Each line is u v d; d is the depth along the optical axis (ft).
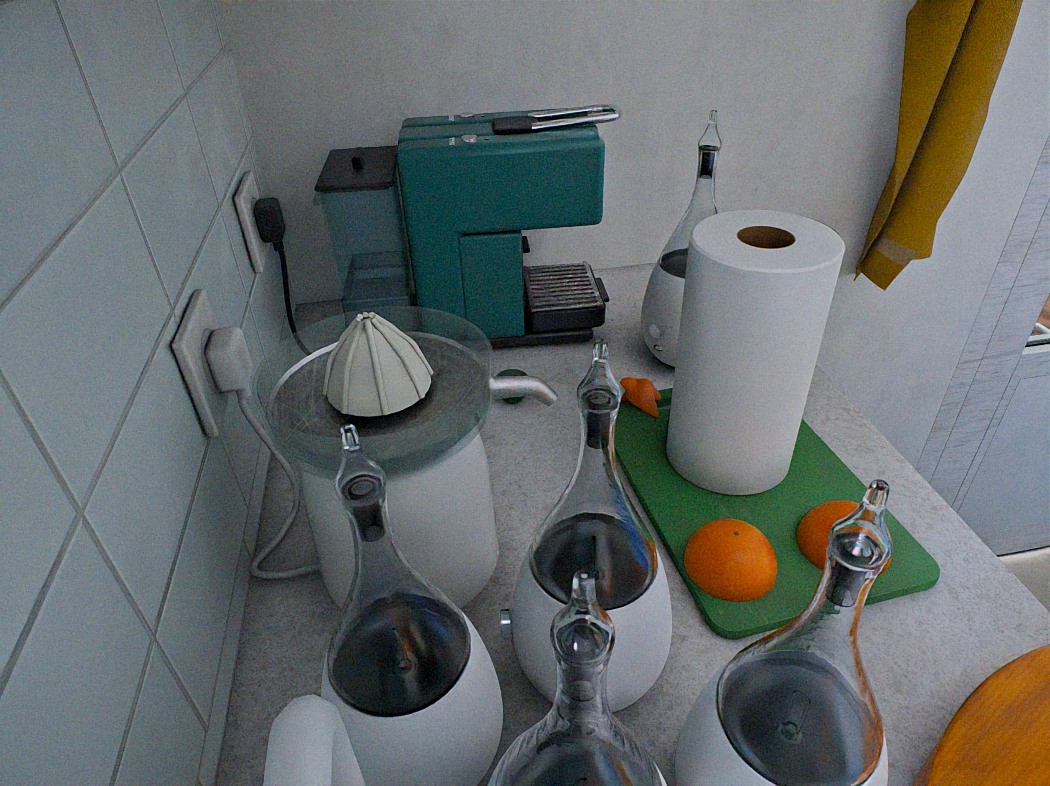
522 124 2.479
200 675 1.488
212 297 1.940
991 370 4.318
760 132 3.140
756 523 1.987
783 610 1.751
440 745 1.237
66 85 1.244
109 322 1.287
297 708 0.826
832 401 2.486
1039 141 3.426
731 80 2.982
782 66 2.986
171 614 1.383
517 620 1.495
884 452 2.261
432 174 2.374
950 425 4.527
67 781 0.966
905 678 1.631
